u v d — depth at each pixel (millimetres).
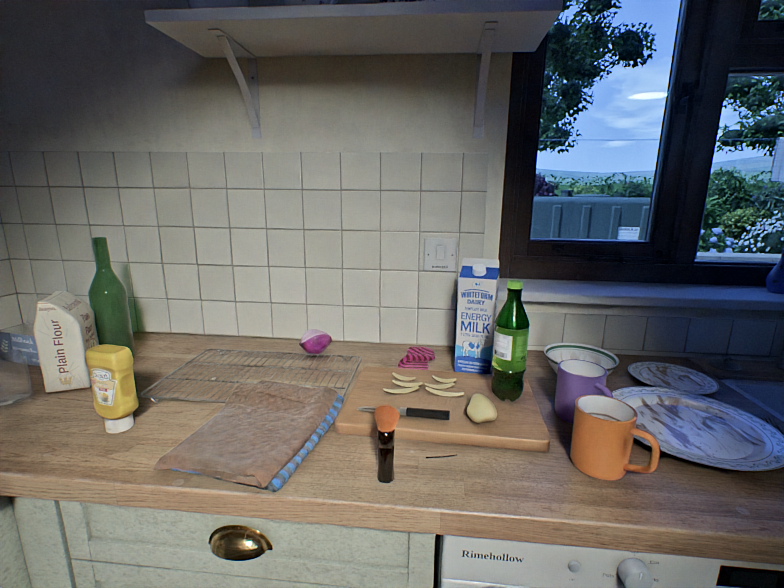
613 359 921
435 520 545
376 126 1031
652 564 580
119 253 1170
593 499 564
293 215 1095
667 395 824
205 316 1188
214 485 582
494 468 626
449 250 1067
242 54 990
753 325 1043
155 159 1098
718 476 614
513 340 743
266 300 1158
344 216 1082
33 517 673
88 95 1084
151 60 1048
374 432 698
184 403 808
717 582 576
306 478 598
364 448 671
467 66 980
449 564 615
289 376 934
